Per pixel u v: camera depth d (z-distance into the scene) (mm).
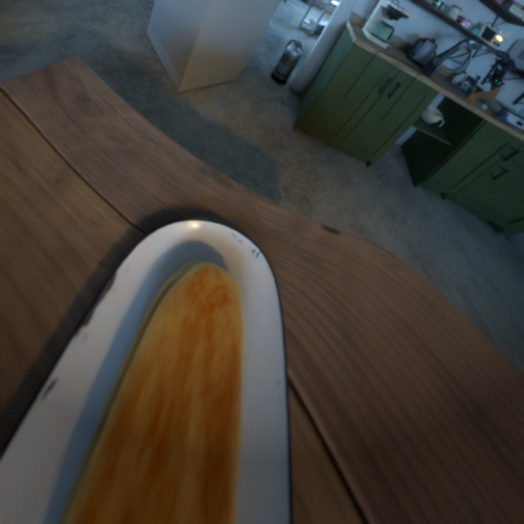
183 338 143
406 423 182
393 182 1374
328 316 197
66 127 257
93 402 133
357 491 156
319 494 149
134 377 130
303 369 170
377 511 157
